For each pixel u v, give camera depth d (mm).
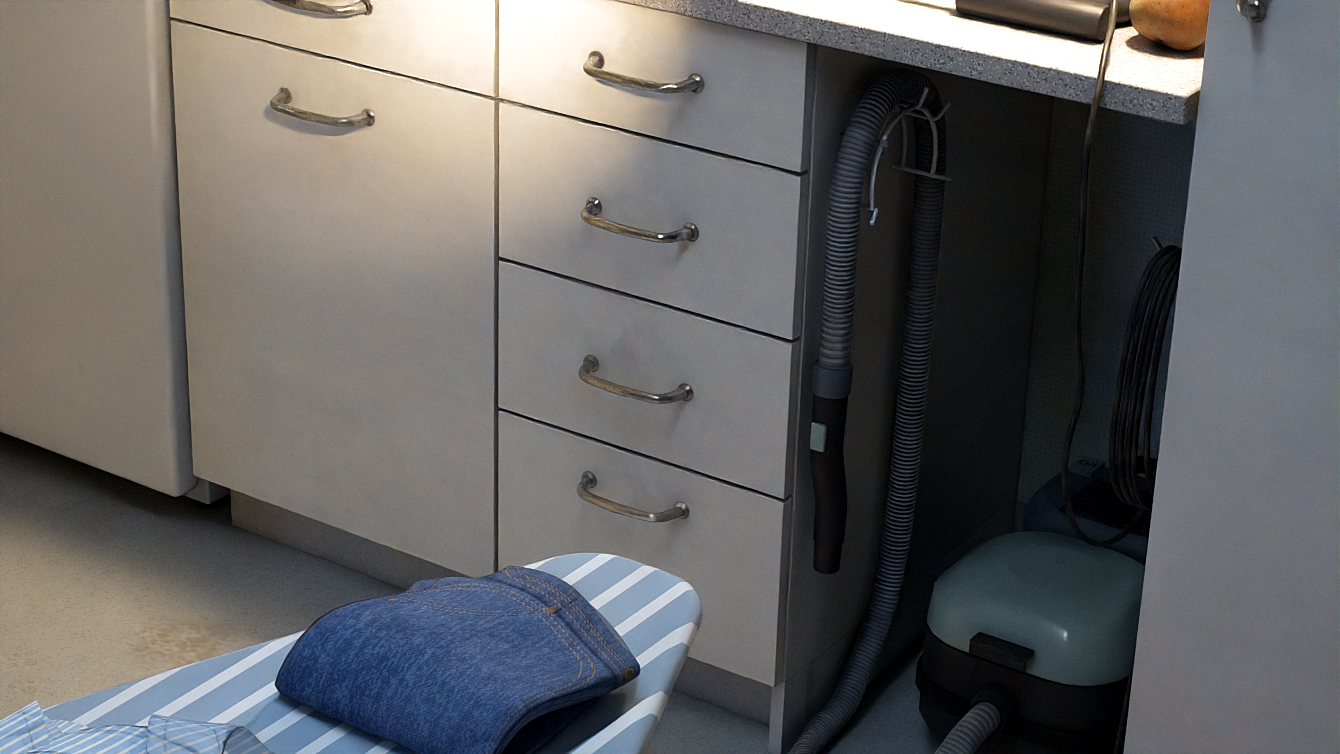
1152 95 2470
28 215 3450
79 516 3558
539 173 2949
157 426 3444
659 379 2950
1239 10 2376
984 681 2946
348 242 3152
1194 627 2662
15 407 3599
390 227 3105
